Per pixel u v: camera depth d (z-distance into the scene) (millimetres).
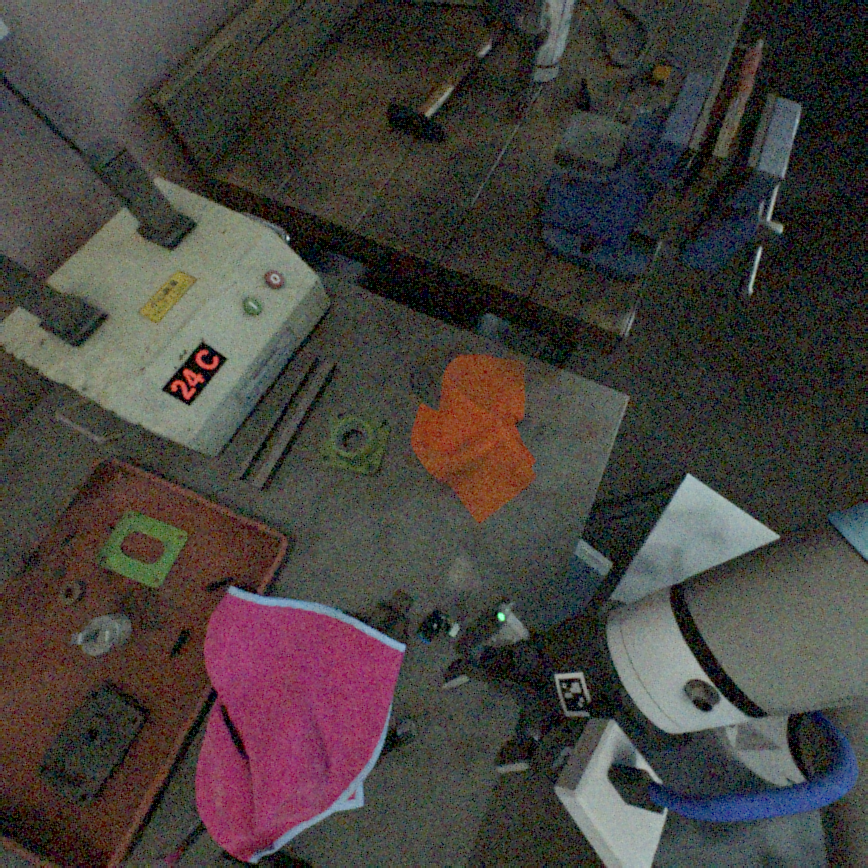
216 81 503
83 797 353
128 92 461
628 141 401
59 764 357
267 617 392
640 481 1288
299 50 596
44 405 483
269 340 444
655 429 1347
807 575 138
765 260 1590
